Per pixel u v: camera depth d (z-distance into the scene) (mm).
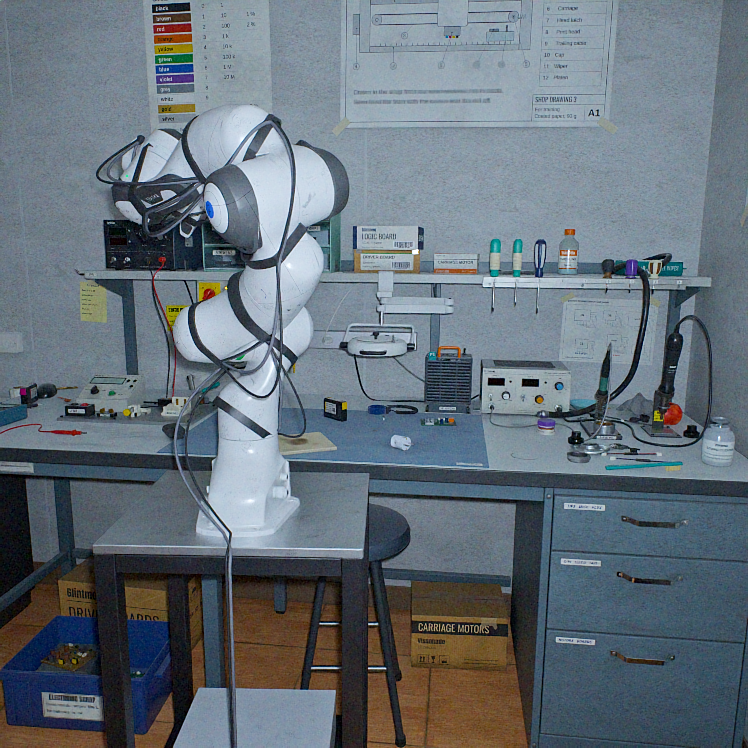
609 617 1569
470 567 2392
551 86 2068
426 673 2077
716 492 1462
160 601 2098
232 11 2144
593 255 2147
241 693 1478
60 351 2436
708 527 1502
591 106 2065
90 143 2283
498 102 2093
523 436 1795
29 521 2581
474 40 2073
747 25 1800
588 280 1853
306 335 1233
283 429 1840
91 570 2218
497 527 2352
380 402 2189
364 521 1206
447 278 1942
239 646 2212
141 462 1620
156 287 2347
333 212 992
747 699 1566
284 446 1647
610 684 1600
